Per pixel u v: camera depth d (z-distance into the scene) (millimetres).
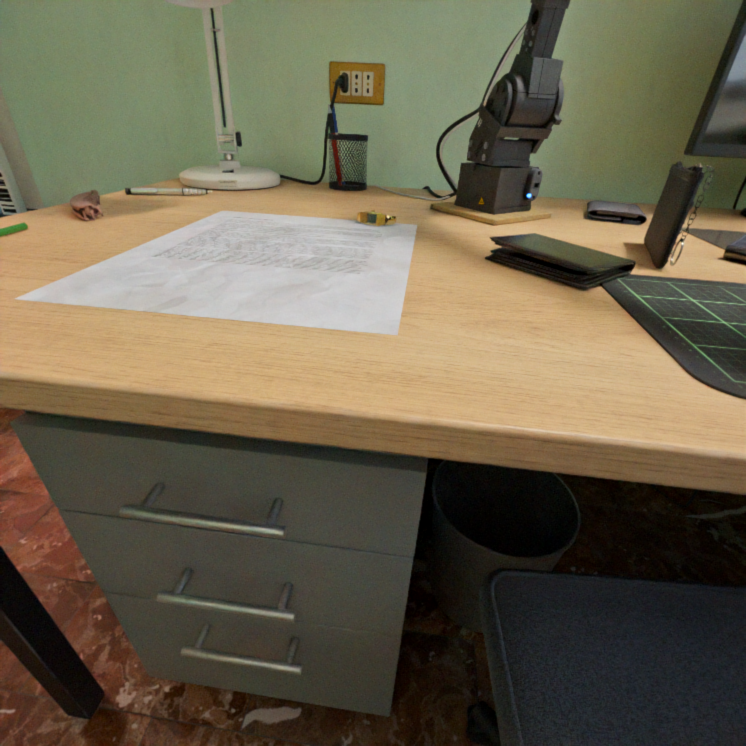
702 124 680
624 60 800
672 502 1150
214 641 609
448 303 354
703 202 909
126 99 941
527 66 559
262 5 823
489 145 622
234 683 680
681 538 1049
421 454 228
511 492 905
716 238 612
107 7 856
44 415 423
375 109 893
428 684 754
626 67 805
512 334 307
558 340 302
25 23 888
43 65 925
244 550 477
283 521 440
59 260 404
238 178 790
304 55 858
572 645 378
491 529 970
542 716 334
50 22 881
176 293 345
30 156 1034
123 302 325
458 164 928
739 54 629
